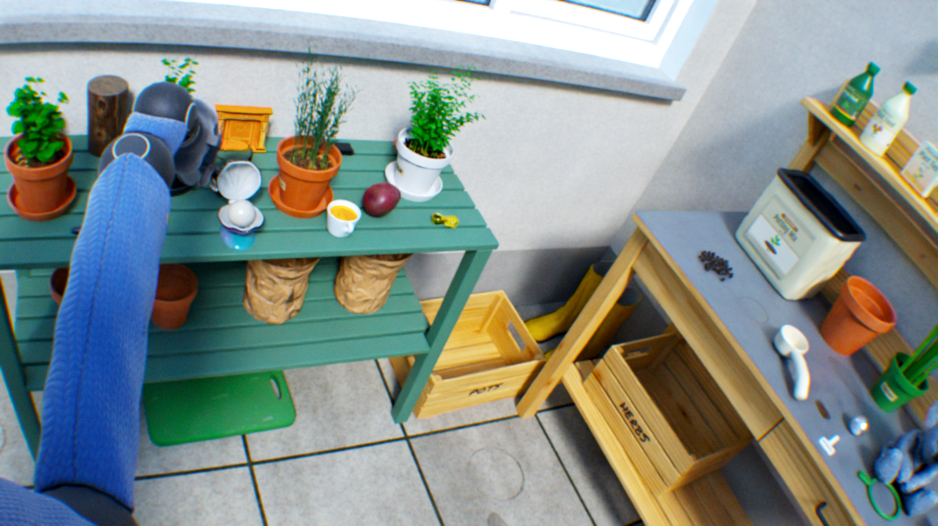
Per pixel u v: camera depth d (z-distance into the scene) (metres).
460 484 1.710
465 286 1.435
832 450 1.065
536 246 2.126
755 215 1.484
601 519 1.761
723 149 1.838
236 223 1.078
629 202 2.155
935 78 1.225
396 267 1.471
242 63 1.254
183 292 1.373
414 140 1.379
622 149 1.935
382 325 1.573
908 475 1.000
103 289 0.537
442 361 2.013
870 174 1.420
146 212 0.608
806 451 1.104
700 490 1.670
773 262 1.431
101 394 0.486
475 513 1.655
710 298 1.308
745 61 1.740
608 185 2.039
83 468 0.454
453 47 1.409
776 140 1.670
